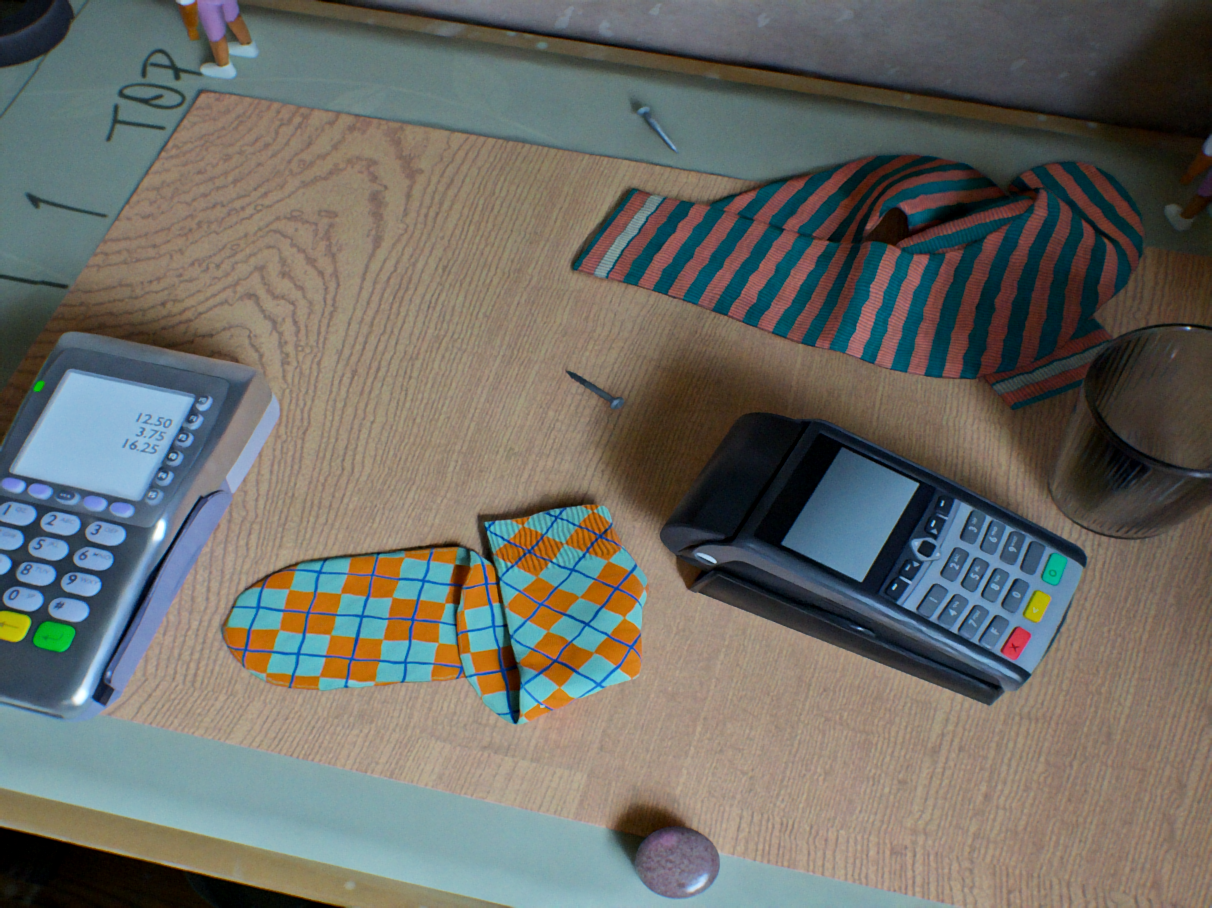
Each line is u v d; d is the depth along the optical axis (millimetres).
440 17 823
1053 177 730
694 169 738
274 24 798
